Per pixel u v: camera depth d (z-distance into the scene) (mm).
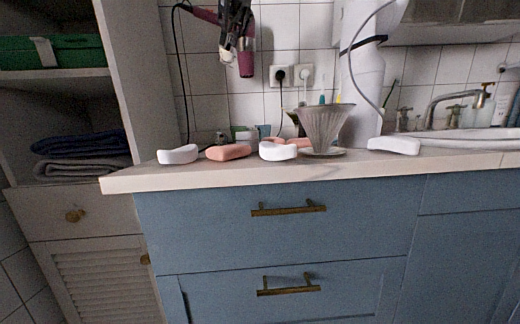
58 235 483
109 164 479
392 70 710
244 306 416
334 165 282
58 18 577
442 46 696
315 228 357
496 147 316
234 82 690
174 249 352
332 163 282
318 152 351
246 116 727
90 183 454
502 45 707
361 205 348
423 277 412
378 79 380
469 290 444
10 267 467
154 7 584
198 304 407
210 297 403
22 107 478
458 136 622
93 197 459
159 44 603
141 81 487
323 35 662
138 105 467
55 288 531
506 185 354
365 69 376
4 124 441
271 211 294
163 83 614
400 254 389
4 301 452
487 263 422
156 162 369
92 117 679
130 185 272
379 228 366
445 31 594
